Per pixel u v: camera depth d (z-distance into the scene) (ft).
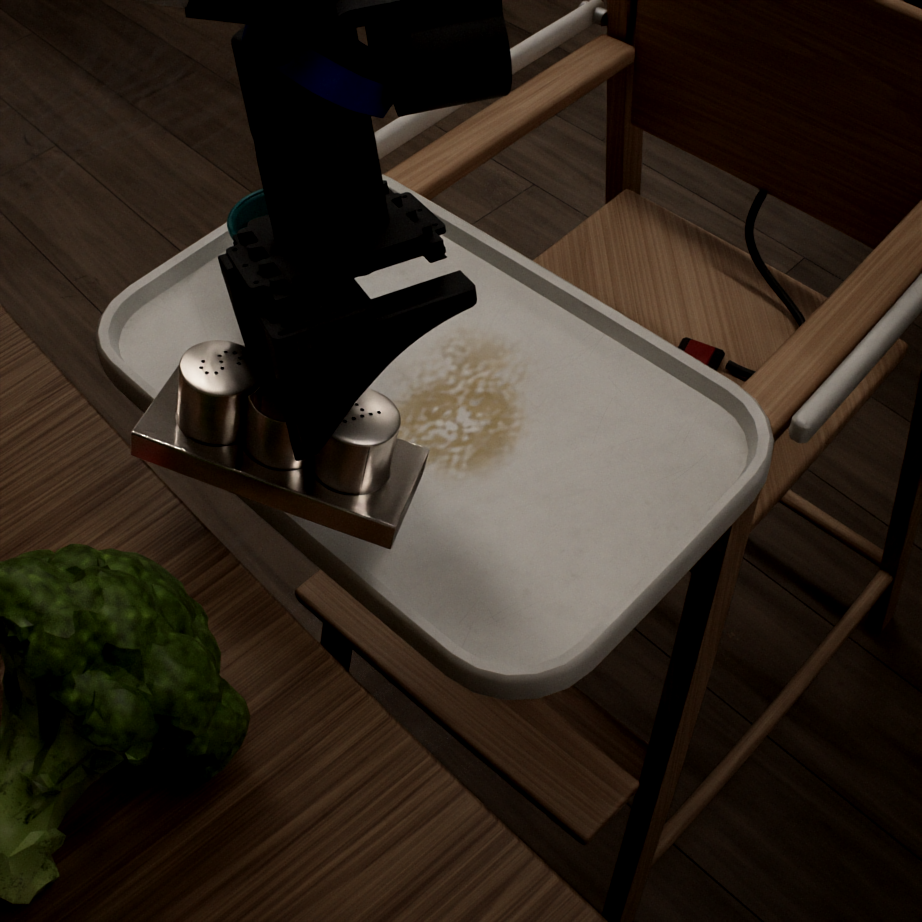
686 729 3.082
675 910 3.925
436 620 2.084
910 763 4.212
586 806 3.209
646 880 4.016
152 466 5.526
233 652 2.052
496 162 6.919
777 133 3.187
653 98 3.473
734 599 4.805
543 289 2.621
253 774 1.888
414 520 2.238
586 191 6.682
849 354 2.416
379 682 4.674
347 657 4.456
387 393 2.464
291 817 1.831
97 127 7.496
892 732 4.311
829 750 4.292
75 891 1.755
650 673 4.605
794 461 3.054
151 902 1.739
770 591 4.814
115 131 7.445
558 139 7.036
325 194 1.771
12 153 7.384
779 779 4.234
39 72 8.046
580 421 2.375
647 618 4.781
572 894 1.709
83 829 1.830
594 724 3.385
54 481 2.346
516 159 6.927
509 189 6.739
